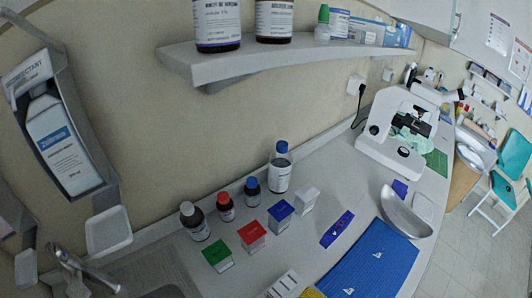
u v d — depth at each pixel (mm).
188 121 369
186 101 345
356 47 280
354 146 787
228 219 498
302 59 215
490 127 1170
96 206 263
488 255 776
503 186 886
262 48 193
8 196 114
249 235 391
